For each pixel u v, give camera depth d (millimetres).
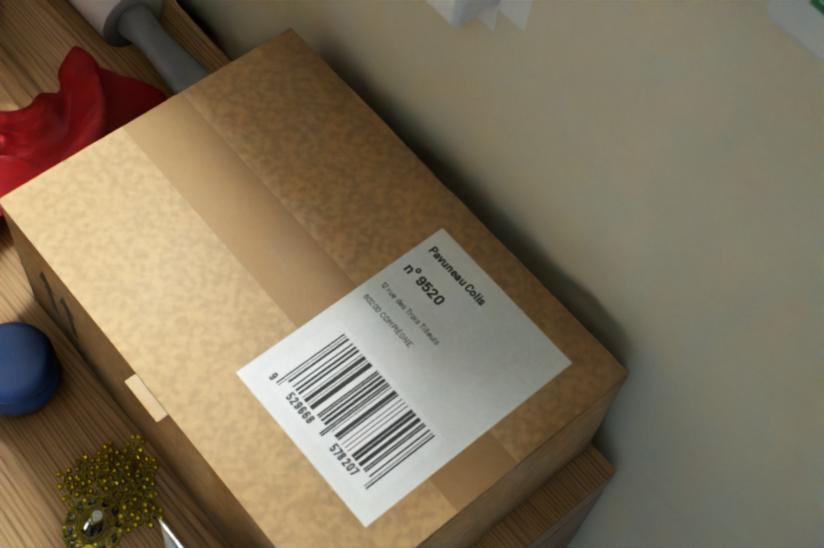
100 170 740
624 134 615
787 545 714
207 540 760
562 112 648
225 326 697
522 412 686
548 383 696
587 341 711
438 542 679
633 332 717
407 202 746
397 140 767
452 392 689
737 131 547
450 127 754
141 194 734
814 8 440
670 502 801
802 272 566
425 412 682
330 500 654
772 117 524
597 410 721
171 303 701
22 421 787
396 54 756
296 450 666
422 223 740
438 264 727
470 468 668
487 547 772
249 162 751
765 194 556
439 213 744
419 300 715
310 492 655
